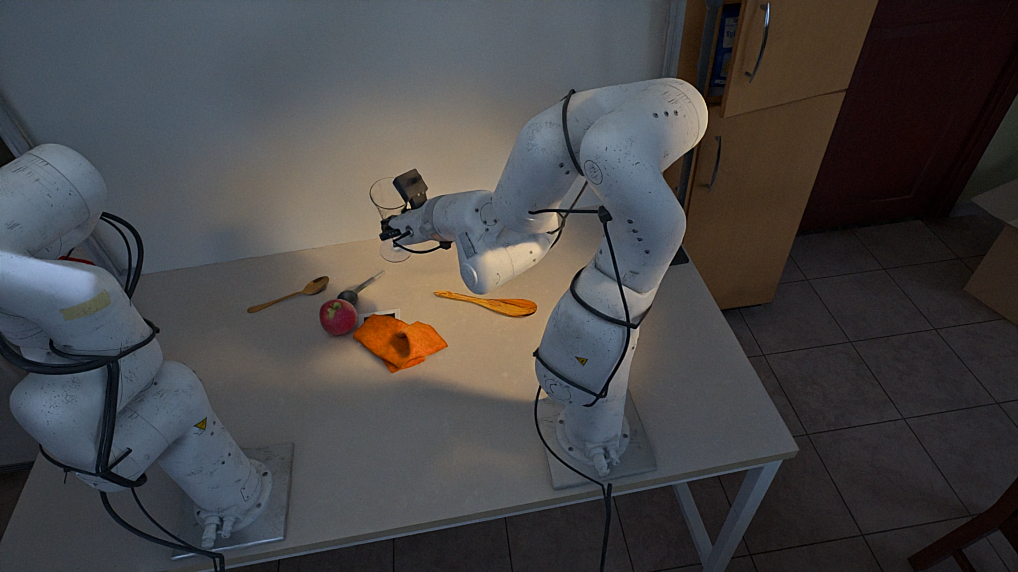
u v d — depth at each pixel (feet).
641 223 1.975
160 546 3.055
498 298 4.207
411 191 3.260
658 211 1.933
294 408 3.629
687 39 4.770
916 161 7.907
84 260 4.585
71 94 3.575
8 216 1.849
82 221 2.099
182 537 3.047
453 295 4.215
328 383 3.752
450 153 4.330
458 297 4.198
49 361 2.114
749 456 3.257
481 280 2.890
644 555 5.469
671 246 2.117
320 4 3.483
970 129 7.651
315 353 3.932
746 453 3.270
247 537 3.032
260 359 3.918
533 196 2.367
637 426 3.385
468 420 3.511
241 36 3.525
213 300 4.337
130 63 3.515
